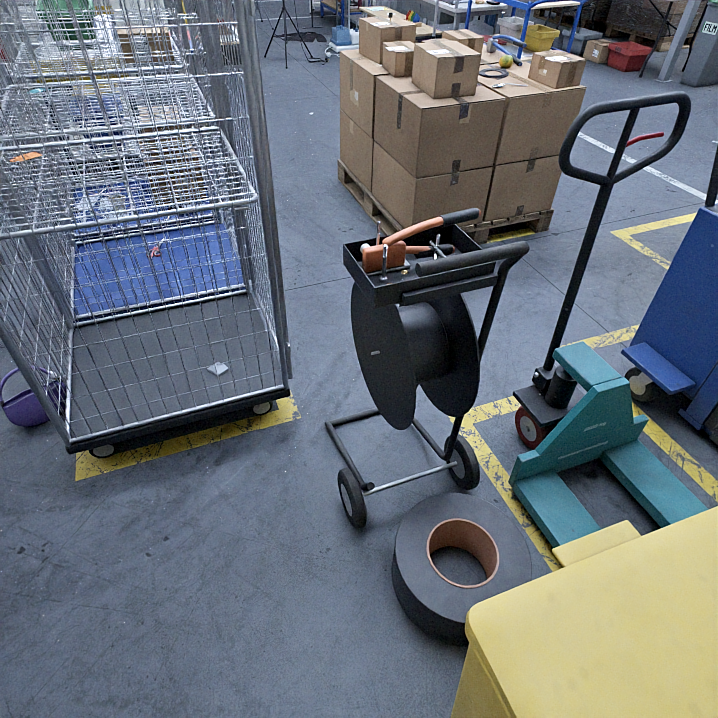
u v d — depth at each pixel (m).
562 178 3.861
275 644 1.486
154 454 1.969
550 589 0.708
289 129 4.578
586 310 2.667
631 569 0.731
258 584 1.610
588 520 1.691
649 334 2.150
